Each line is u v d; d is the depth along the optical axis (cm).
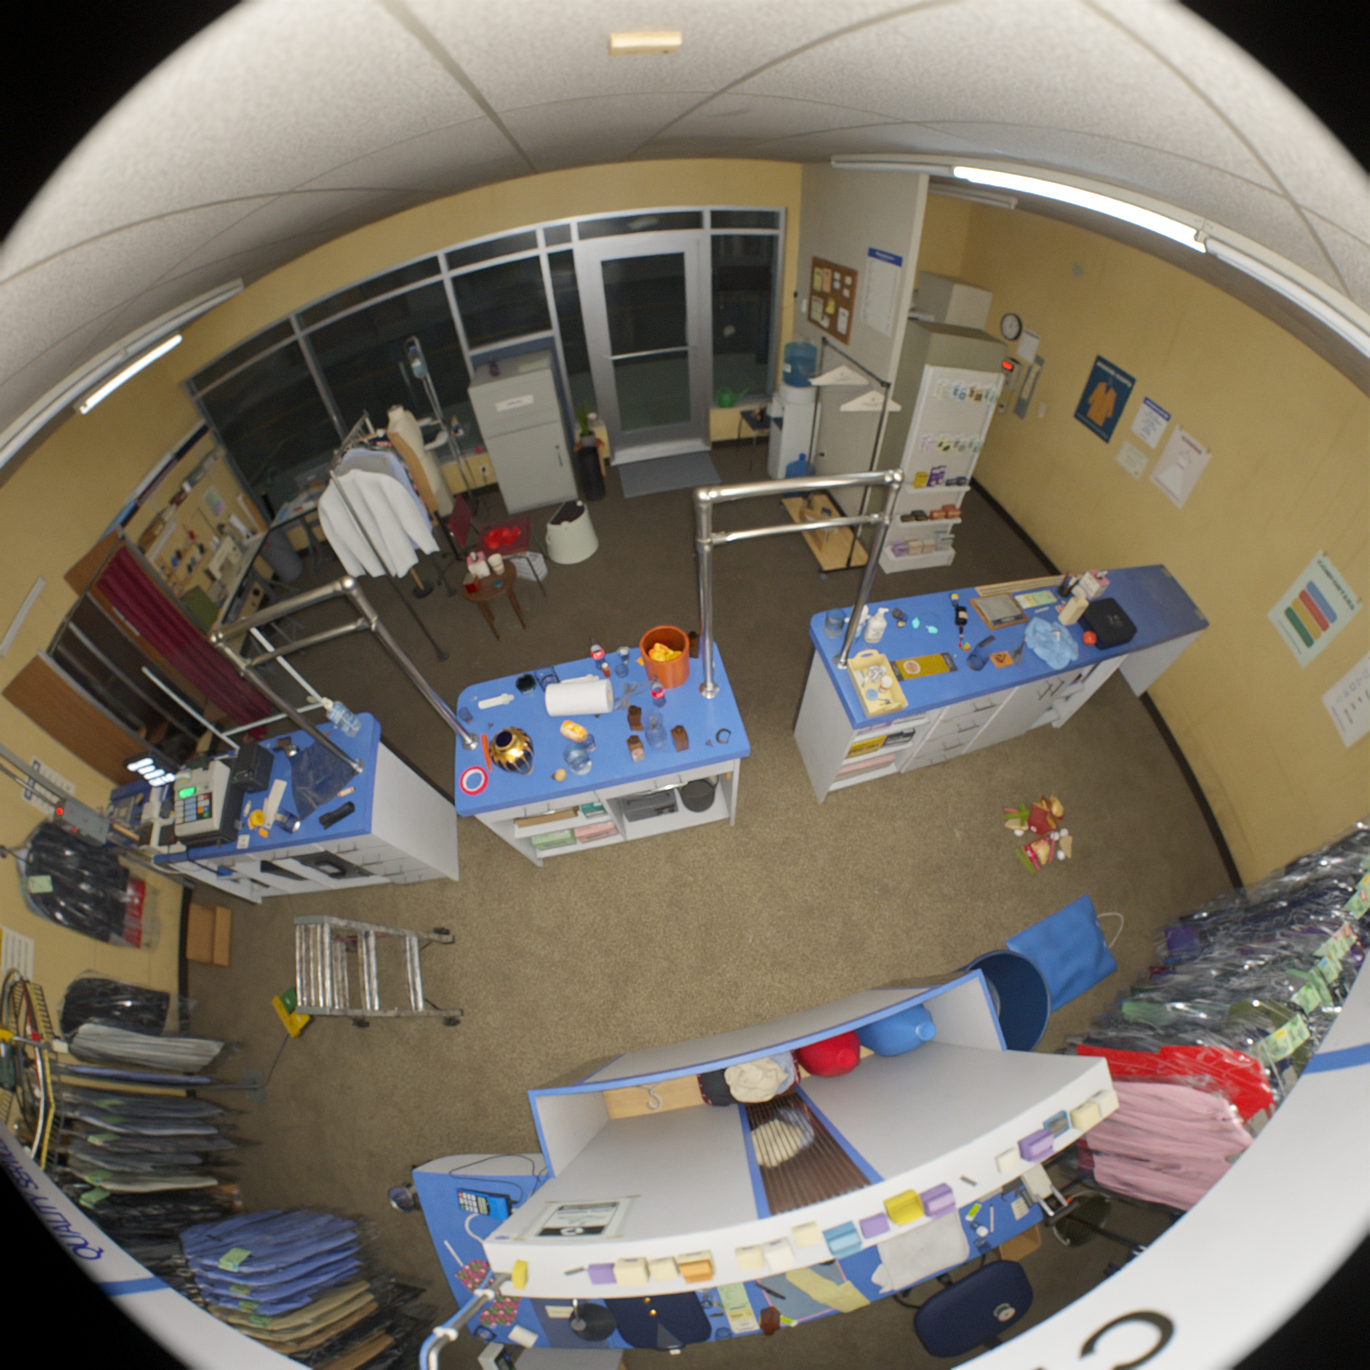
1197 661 233.3
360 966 162.9
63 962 78.5
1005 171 86.3
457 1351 75.0
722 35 28.3
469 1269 75.9
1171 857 225.9
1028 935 210.9
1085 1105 66.5
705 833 253.7
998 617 209.9
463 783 169.1
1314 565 126.3
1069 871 230.5
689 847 249.7
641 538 383.2
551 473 384.2
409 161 73.8
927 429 271.0
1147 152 25.2
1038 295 253.4
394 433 228.7
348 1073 171.6
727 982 212.2
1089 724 283.1
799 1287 78.2
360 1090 167.5
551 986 209.9
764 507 404.3
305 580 384.5
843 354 256.6
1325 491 104.2
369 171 66.5
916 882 235.2
